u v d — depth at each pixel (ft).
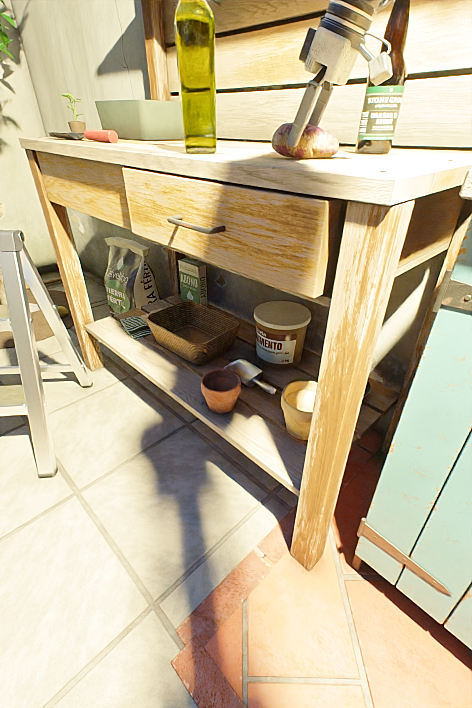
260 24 3.232
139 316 4.726
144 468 3.632
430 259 2.997
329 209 1.525
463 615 2.143
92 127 5.948
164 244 2.484
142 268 5.335
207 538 3.028
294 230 1.665
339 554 2.930
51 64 6.114
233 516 3.197
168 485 3.464
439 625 2.544
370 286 1.527
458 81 2.397
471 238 1.393
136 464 3.674
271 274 1.871
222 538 3.039
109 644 2.437
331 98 2.994
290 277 1.787
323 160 1.910
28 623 2.530
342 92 2.917
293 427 2.929
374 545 2.466
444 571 2.116
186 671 2.311
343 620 2.552
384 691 2.254
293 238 1.686
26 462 3.691
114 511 3.233
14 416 4.262
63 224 4.026
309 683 2.279
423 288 3.124
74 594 2.676
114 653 2.390
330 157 1.970
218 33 3.568
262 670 2.321
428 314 2.951
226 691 2.234
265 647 2.418
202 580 2.756
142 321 4.601
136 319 4.651
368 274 1.514
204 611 2.584
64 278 4.346
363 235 1.466
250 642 2.439
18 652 2.399
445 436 1.781
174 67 4.081
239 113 3.686
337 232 1.692
